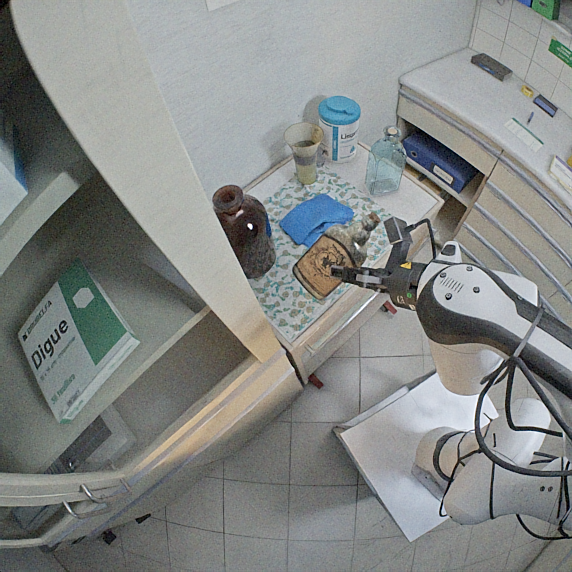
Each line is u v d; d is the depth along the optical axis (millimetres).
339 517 1279
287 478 1368
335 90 855
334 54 730
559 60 752
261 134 802
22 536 361
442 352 344
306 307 776
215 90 597
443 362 359
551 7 411
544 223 957
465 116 920
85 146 121
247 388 658
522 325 268
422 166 1366
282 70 672
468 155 1060
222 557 1211
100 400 345
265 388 785
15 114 202
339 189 890
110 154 135
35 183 146
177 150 166
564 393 221
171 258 229
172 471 739
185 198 199
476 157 1035
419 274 480
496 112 924
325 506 1305
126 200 164
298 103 802
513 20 777
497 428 467
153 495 830
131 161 149
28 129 177
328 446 1414
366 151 939
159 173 169
